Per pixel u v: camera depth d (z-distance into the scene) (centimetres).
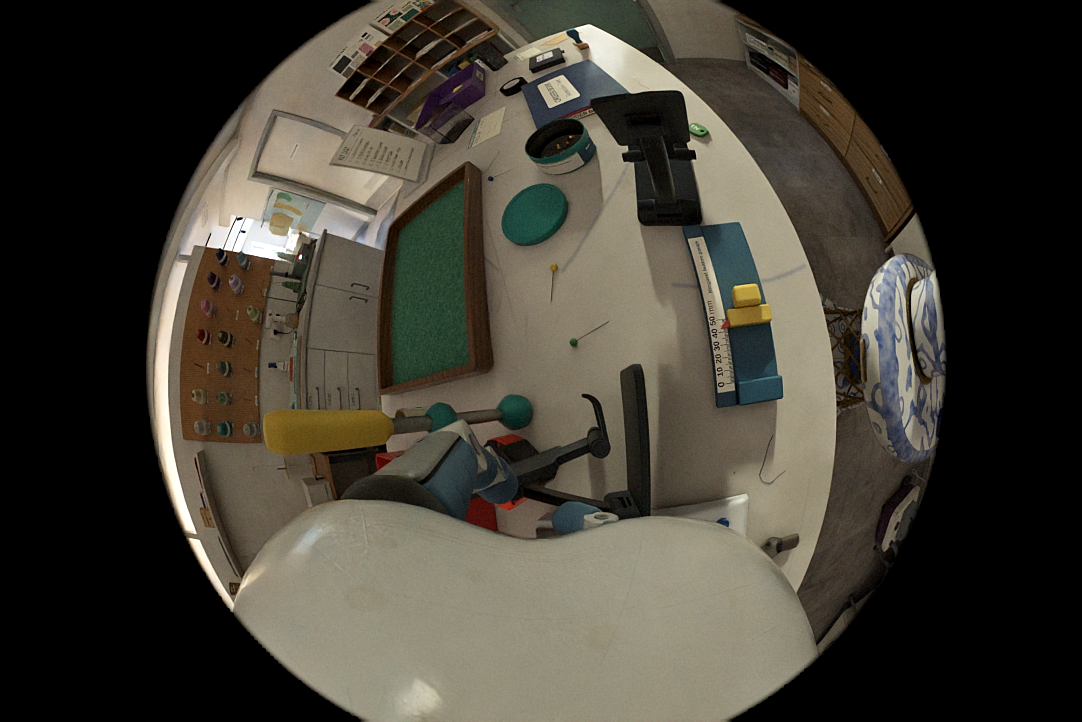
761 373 16.8
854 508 42.5
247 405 92.7
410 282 38.8
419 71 89.6
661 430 21.4
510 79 36.1
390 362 39.5
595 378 24.5
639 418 16.6
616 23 58.6
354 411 12.8
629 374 18.6
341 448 11.4
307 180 153.1
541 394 27.0
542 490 19.7
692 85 86.9
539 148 28.2
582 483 24.4
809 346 14.9
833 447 12.4
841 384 46.6
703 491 18.9
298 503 113.6
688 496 19.5
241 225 199.1
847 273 56.4
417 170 42.5
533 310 28.1
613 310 24.1
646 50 84.4
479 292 29.8
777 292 16.6
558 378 26.3
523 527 27.1
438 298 34.7
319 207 196.4
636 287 23.1
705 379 19.8
